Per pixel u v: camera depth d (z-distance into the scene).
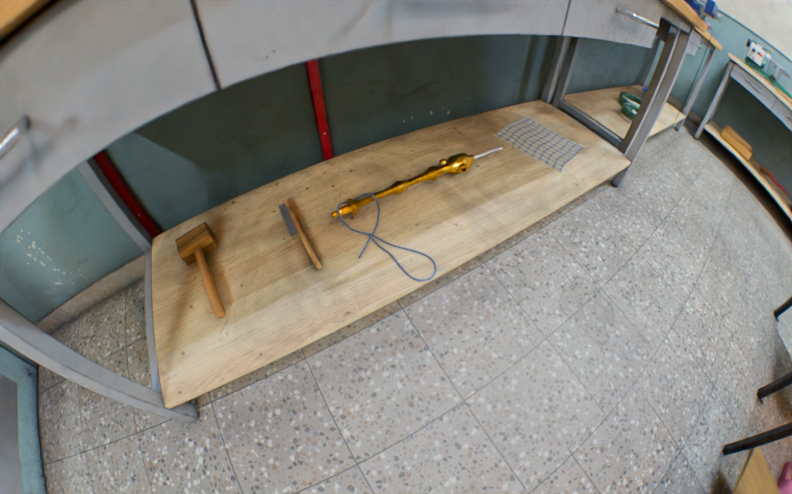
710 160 1.459
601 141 1.107
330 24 0.196
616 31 0.355
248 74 0.192
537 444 0.594
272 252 0.745
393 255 0.738
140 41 0.125
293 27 0.184
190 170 0.761
